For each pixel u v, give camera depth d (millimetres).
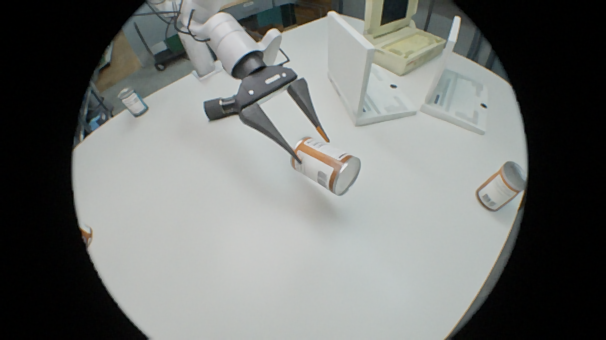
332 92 715
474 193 444
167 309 362
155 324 342
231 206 489
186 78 897
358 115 578
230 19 324
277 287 378
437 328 302
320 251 410
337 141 578
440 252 381
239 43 316
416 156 523
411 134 569
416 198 455
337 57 607
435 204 441
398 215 437
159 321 347
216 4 332
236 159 575
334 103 678
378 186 483
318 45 951
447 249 382
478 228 396
